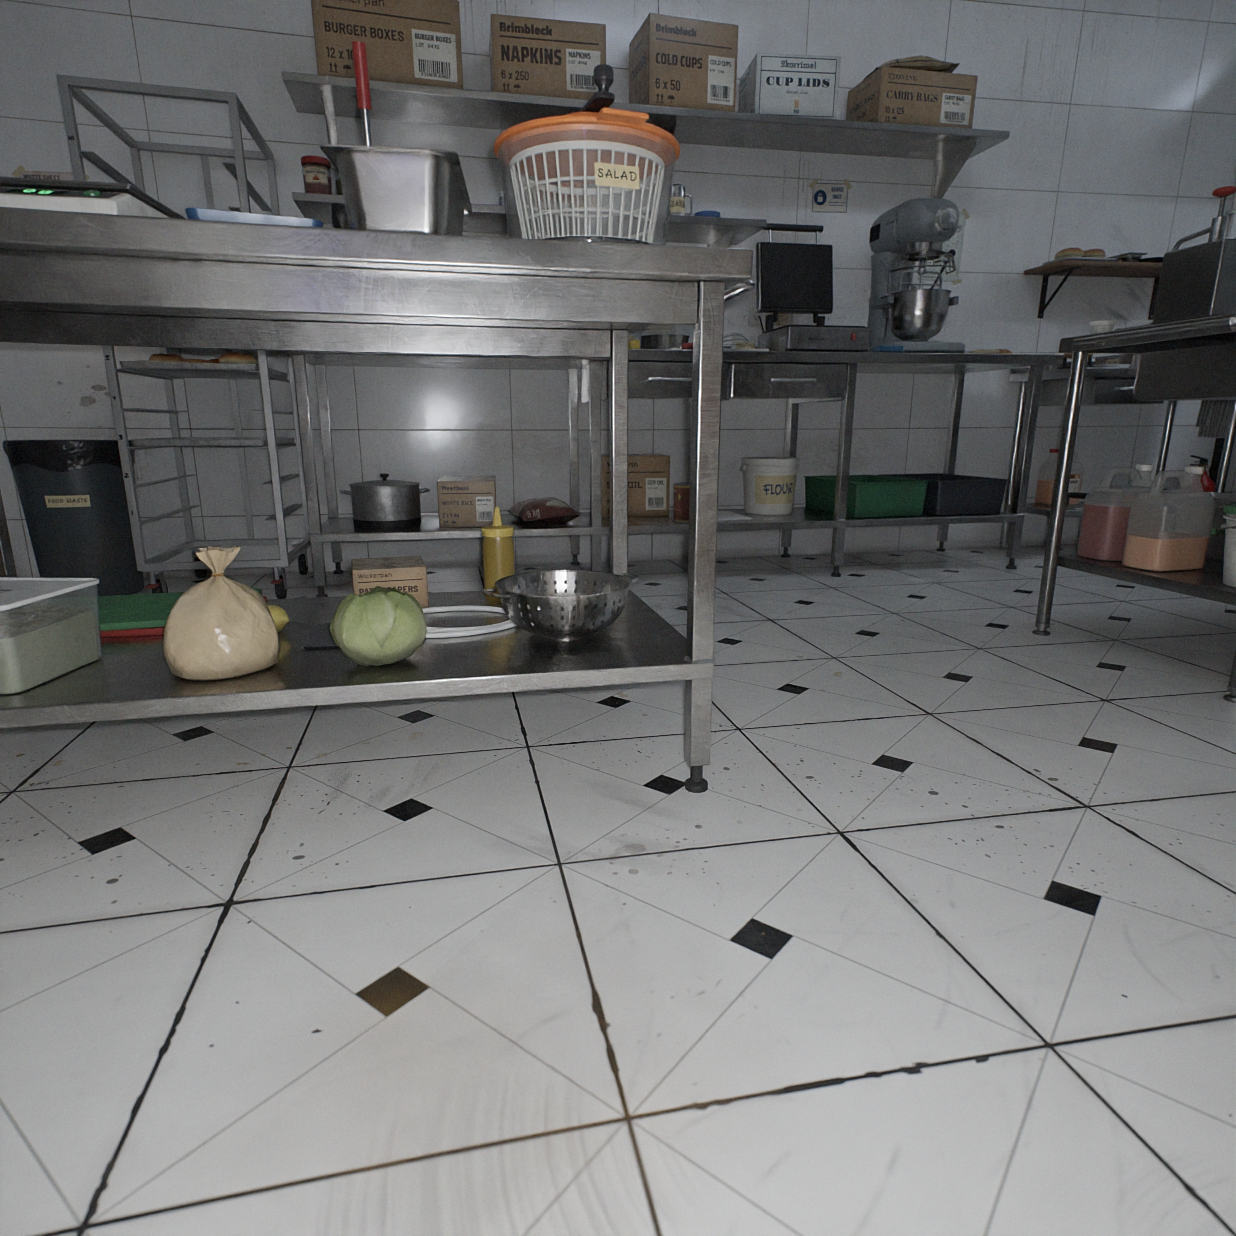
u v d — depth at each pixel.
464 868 1.171
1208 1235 0.658
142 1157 0.722
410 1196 0.682
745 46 3.377
